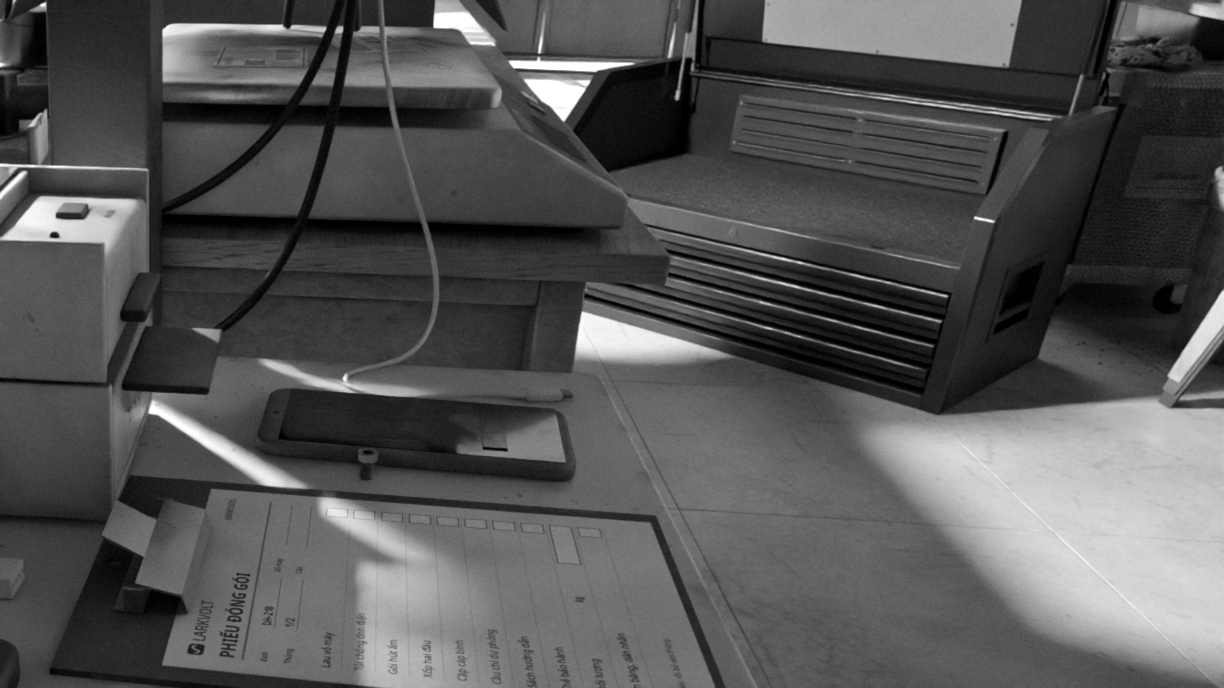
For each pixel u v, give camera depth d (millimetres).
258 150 795
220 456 644
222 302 917
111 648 483
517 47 6607
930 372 2545
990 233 2396
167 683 465
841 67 3023
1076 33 2609
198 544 542
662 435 2472
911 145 2918
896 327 2589
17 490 572
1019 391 2669
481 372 748
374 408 675
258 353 930
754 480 2293
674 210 2881
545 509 585
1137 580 1974
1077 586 1959
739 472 2323
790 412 2572
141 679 466
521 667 470
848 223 2744
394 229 847
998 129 2788
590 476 622
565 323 858
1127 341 2941
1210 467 2337
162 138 829
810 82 3069
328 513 581
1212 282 2773
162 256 837
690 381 2725
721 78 3224
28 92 1105
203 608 508
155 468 632
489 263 808
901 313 2559
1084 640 1824
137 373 586
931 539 2094
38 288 529
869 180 3025
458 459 622
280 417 666
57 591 526
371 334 911
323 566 538
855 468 2337
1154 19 3100
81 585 531
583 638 487
